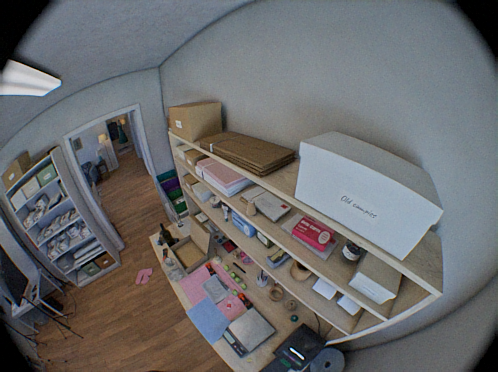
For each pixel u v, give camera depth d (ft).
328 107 1.575
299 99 1.798
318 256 1.748
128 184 12.794
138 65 3.678
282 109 2.061
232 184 2.585
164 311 5.012
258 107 2.357
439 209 0.523
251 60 1.976
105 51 1.510
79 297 4.063
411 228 0.723
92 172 11.934
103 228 6.029
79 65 1.307
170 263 3.630
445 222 0.876
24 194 1.611
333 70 1.293
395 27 0.502
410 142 1.027
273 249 2.913
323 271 1.584
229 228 3.329
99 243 5.457
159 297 5.477
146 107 5.499
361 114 1.326
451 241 0.813
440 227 0.940
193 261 4.038
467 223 0.608
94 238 5.632
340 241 1.899
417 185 0.704
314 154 1.114
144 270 6.403
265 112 2.305
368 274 1.196
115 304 4.631
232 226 3.374
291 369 1.926
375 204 0.903
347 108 1.413
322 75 1.417
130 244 7.558
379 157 1.015
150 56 3.201
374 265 1.261
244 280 3.675
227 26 1.854
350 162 0.929
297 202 1.432
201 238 4.075
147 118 5.785
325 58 1.271
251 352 2.284
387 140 1.224
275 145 2.207
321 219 1.293
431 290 0.576
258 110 2.386
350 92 1.295
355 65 1.088
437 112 0.658
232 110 2.839
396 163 0.959
